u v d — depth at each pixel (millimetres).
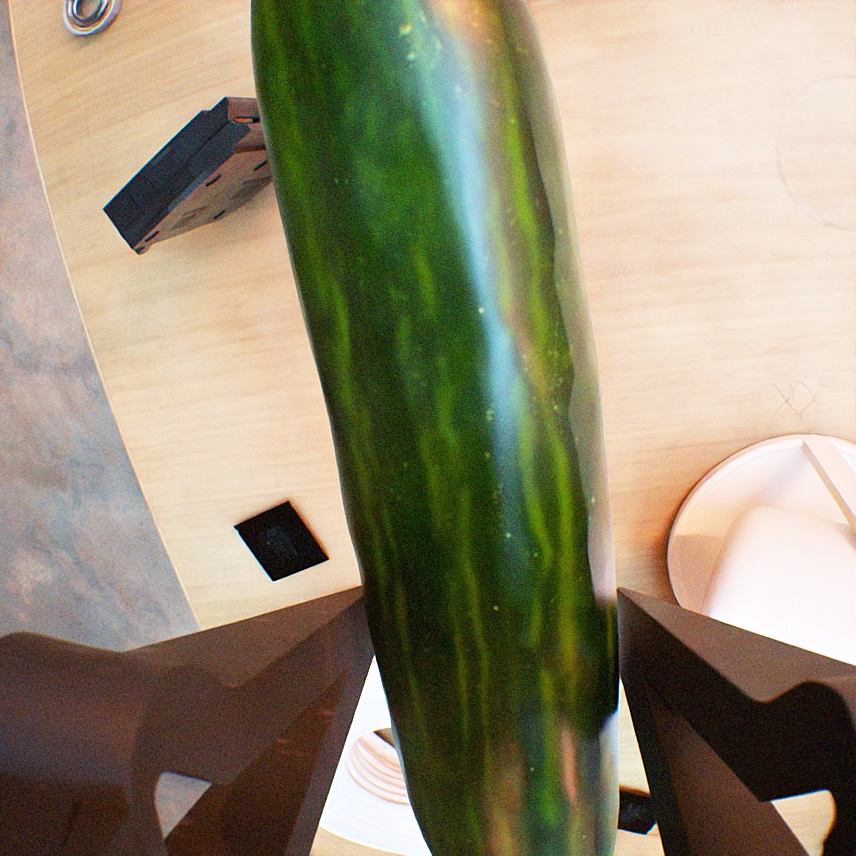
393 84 68
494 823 102
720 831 79
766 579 222
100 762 50
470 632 90
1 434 1400
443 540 87
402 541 90
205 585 389
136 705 53
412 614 93
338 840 470
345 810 363
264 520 357
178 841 81
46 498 1444
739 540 238
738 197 260
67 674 55
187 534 376
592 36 246
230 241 305
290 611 102
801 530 235
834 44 227
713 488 307
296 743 95
